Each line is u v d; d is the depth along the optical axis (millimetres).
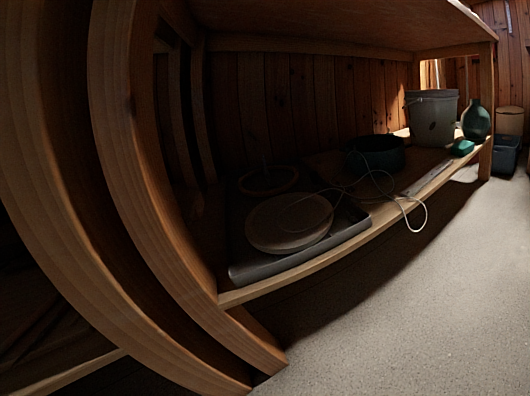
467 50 1028
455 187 966
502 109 1384
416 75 1282
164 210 74
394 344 185
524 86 1462
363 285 372
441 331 217
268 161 608
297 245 230
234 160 497
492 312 246
